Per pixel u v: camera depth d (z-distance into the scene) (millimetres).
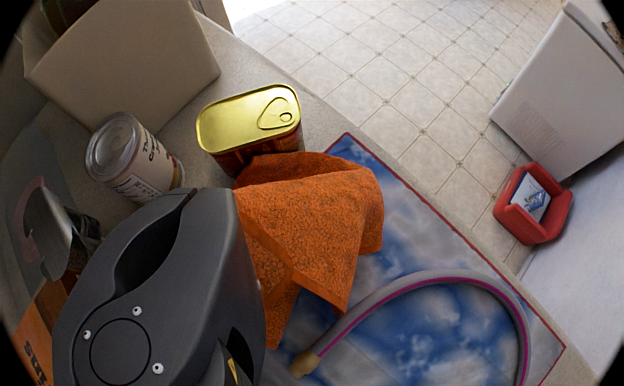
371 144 355
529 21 1650
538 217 1106
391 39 1554
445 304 295
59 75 195
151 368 67
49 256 184
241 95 288
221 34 425
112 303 83
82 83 226
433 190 1280
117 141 252
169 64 311
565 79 812
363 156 350
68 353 64
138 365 67
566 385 240
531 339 271
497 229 1211
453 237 317
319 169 333
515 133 1259
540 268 988
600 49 582
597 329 447
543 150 1162
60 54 181
